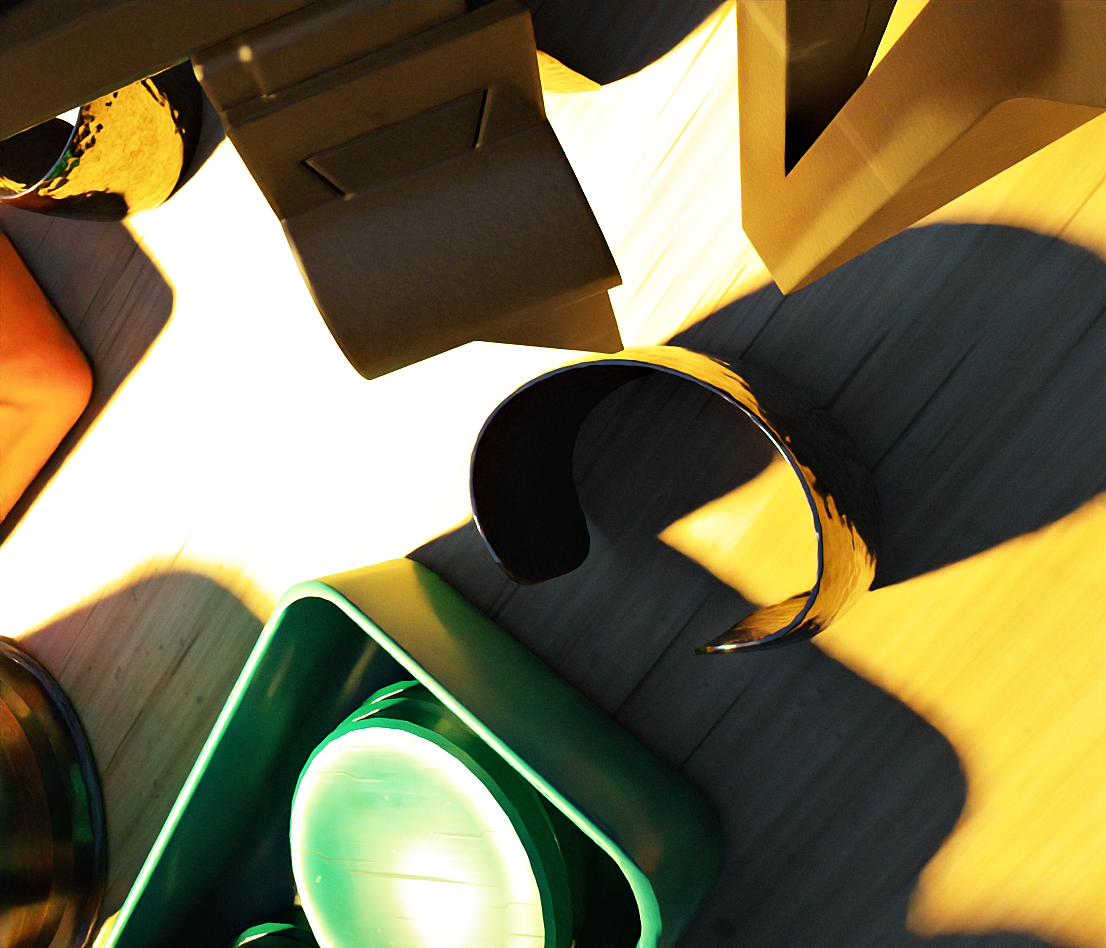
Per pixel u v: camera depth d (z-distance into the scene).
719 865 0.195
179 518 0.303
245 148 0.067
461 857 0.202
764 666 0.203
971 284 0.191
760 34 0.114
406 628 0.214
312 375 0.280
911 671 0.188
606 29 0.241
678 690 0.212
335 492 0.270
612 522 0.225
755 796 0.201
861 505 0.171
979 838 0.179
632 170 0.233
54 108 0.063
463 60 0.064
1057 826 0.173
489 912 0.197
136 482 0.315
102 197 0.301
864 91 0.098
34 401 0.310
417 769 0.208
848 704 0.194
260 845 0.266
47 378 0.313
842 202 0.108
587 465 0.230
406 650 0.206
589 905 0.211
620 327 0.230
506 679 0.211
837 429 0.185
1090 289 0.180
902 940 0.184
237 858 0.266
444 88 0.066
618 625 0.222
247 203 0.302
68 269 0.348
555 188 0.069
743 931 0.200
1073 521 0.177
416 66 0.063
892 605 0.192
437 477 0.253
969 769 0.181
